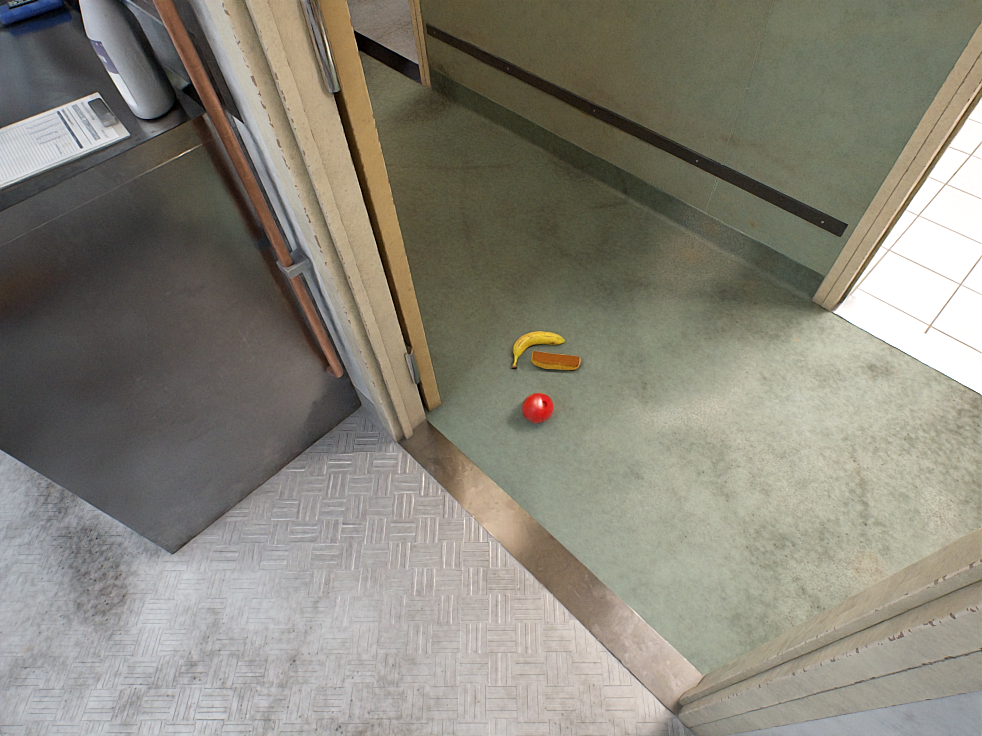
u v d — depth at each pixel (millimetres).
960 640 418
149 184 875
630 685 1209
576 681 1217
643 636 1258
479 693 1212
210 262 1024
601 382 1636
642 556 1358
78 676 1261
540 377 1654
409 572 1358
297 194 884
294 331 1268
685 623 1273
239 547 1408
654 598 1304
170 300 1010
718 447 1508
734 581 1318
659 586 1319
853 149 1427
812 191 1568
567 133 2098
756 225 1760
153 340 1031
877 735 615
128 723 1207
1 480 1536
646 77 1723
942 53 1190
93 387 1000
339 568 1370
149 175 867
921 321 1714
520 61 2049
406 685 1226
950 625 416
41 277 841
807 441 1508
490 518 1421
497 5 1969
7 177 793
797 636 689
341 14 772
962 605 405
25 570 1397
